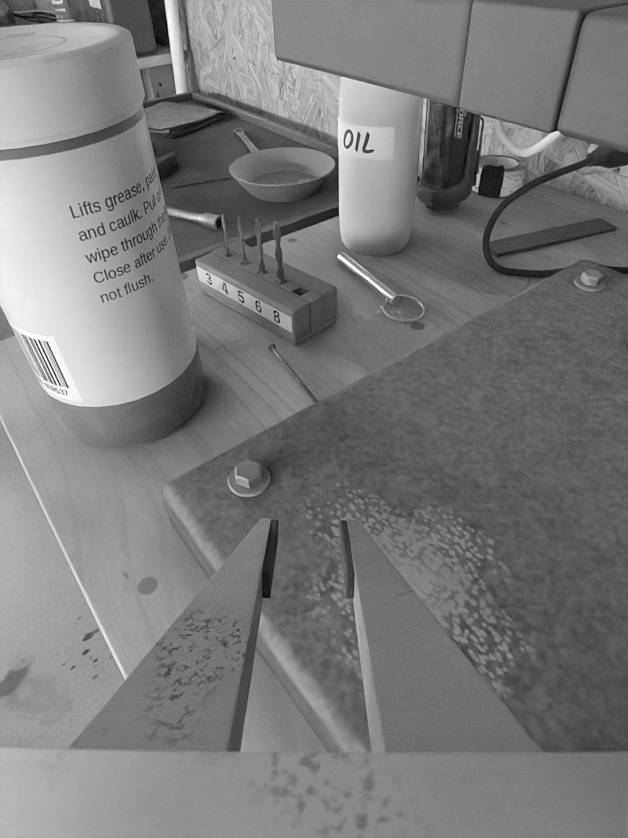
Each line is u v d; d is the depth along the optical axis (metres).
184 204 0.726
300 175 0.766
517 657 0.208
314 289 0.414
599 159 0.475
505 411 0.306
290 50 0.152
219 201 0.729
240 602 0.116
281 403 0.369
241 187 0.762
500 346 0.350
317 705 0.200
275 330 0.424
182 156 0.865
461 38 0.109
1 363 0.413
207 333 0.432
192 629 0.106
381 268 0.497
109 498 0.315
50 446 0.347
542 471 0.274
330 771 0.051
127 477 0.326
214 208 0.713
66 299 0.264
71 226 0.242
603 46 0.089
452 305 0.449
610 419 0.299
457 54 0.112
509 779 0.050
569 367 0.332
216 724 0.082
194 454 0.338
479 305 0.448
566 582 0.230
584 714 0.193
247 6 0.916
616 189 0.569
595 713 0.193
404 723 0.083
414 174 0.474
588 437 0.290
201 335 0.430
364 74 0.134
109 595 0.271
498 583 0.231
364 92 0.420
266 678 0.239
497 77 0.107
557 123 0.103
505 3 0.099
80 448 0.345
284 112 0.966
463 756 0.053
